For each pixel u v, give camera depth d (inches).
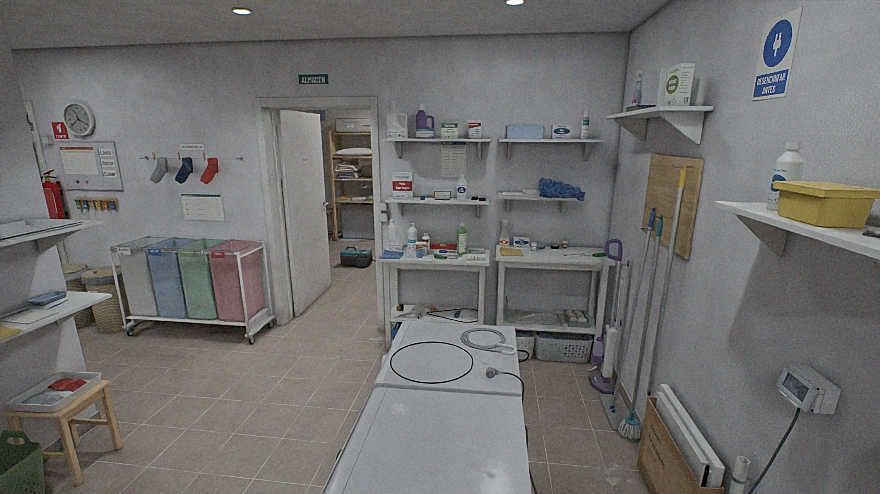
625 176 123.62
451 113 135.26
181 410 111.79
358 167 288.12
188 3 97.69
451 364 72.26
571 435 103.20
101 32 124.52
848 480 43.92
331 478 48.67
